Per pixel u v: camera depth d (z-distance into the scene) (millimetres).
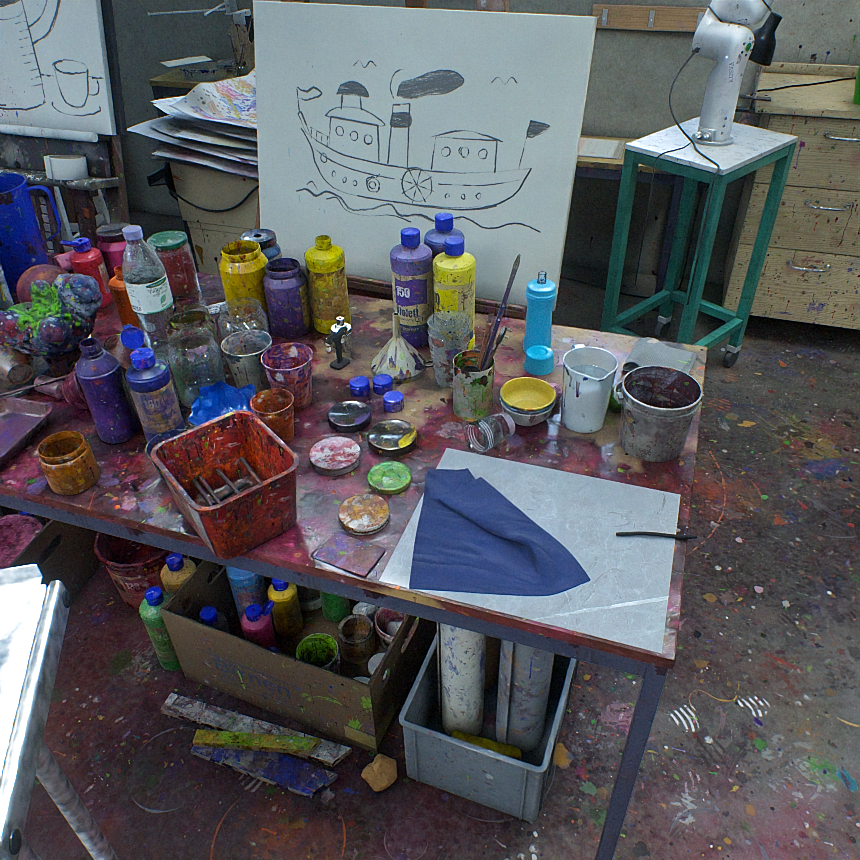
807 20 2678
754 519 2187
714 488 2295
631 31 2879
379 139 1737
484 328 1633
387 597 1093
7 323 1395
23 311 1442
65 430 1377
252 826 1531
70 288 1413
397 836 1509
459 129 1657
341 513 1169
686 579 2016
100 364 1257
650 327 3061
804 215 2609
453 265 1418
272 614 1947
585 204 3335
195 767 1633
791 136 2310
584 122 3131
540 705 1539
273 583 1794
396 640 1582
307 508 1200
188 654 1727
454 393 1362
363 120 1735
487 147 1649
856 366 2803
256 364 1396
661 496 1202
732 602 1952
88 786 1605
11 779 677
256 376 1415
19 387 1470
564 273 3461
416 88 1659
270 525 1125
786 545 2104
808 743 1644
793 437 2481
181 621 1645
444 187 1721
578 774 1601
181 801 1575
